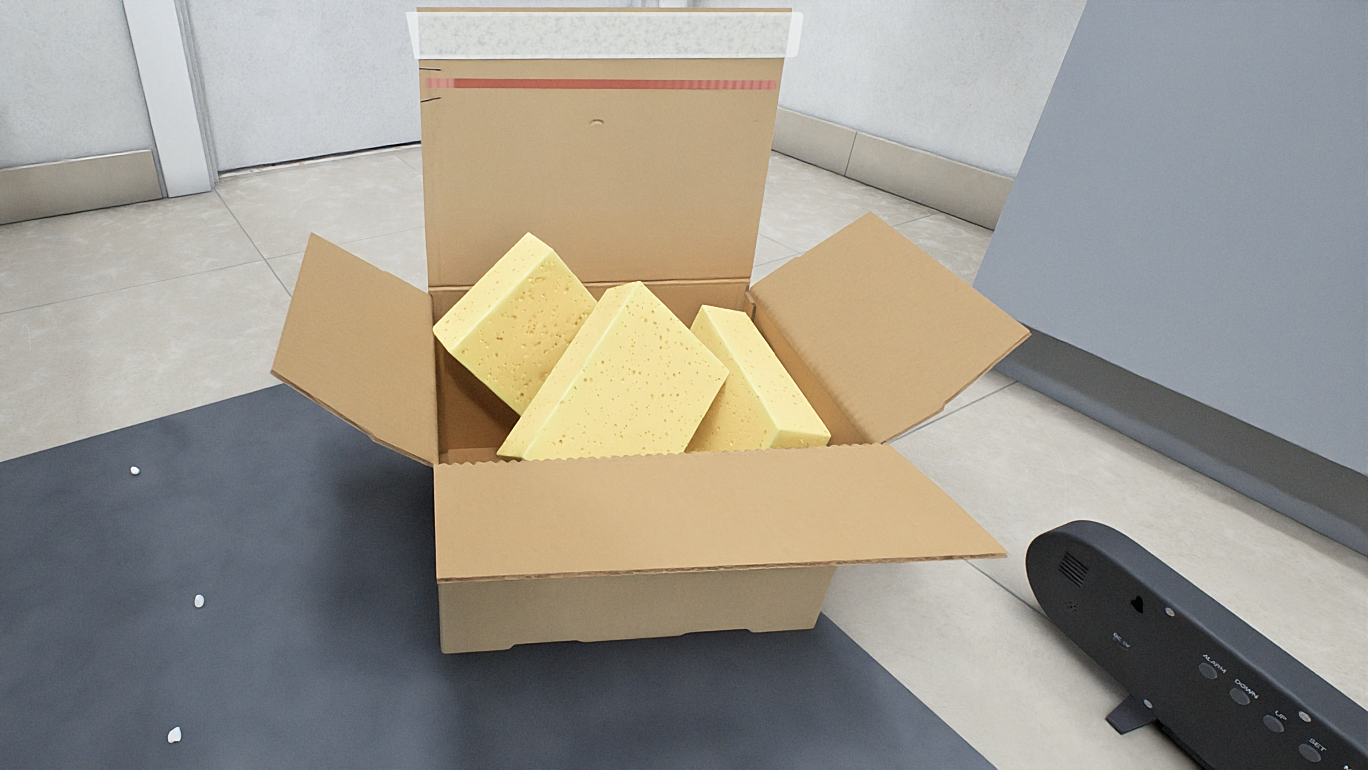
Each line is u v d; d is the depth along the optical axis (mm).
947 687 491
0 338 834
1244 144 558
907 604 546
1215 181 577
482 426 659
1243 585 565
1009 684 493
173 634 512
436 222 559
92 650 501
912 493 384
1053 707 480
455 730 458
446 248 569
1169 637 432
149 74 1092
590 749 449
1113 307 658
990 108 1093
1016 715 475
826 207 1196
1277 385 577
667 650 507
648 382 511
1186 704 434
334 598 539
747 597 498
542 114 533
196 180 1196
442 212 557
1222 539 605
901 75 1194
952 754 449
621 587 480
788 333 544
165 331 851
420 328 530
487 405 647
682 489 387
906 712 472
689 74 531
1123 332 656
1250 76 546
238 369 789
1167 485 658
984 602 549
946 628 529
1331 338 544
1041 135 672
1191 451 673
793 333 540
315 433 695
